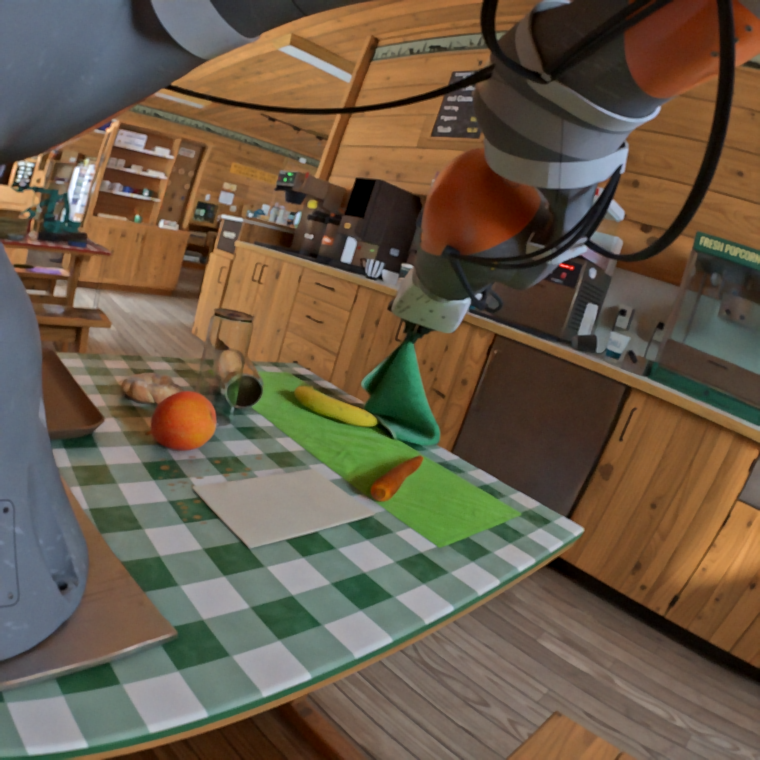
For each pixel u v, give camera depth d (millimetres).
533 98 300
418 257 587
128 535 364
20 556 211
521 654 1310
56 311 1905
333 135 3587
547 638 1411
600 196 378
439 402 2216
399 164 3205
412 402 802
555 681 1203
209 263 3756
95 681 214
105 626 253
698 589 1394
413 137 3118
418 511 566
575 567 1830
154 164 4787
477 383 2086
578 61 238
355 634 338
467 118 2792
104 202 4587
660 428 1547
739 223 1766
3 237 1874
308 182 3291
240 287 3418
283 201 9736
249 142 8594
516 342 1945
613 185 368
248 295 3337
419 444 788
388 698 1039
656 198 2048
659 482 1540
